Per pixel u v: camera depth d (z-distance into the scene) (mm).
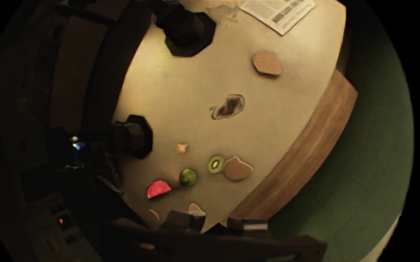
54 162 2259
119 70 1650
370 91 244
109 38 1711
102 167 252
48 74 1360
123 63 1595
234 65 378
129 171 685
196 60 426
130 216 2199
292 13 237
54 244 925
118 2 1222
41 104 1520
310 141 531
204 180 492
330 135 470
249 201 725
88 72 1838
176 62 459
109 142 495
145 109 558
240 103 393
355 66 399
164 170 567
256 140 391
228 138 429
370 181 163
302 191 625
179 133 503
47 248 726
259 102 369
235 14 330
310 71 276
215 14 358
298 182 583
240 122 404
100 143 249
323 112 474
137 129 549
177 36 352
